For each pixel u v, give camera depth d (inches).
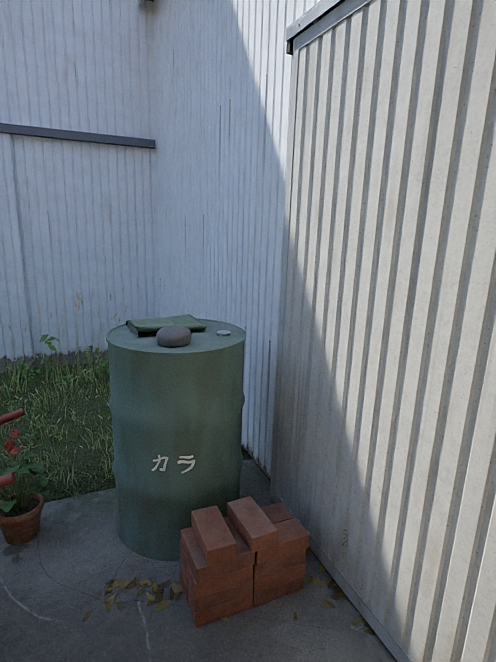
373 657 53.01
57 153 144.20
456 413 41.51
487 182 36.77
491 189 36.48
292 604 60.04
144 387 60.19
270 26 73.15
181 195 131.06
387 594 53.00
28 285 150.43
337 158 55.94
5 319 148.90
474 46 37.25
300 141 63.41
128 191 156.34
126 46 144.80
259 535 56.56
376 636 55.75
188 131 119.76
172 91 131.52
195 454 63.31
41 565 65.31
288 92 69.40
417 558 48.09
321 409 63.67
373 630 56.42
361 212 52.23
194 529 59.62
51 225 148.77
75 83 141.41
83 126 145.39
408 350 46.68
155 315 171.96
